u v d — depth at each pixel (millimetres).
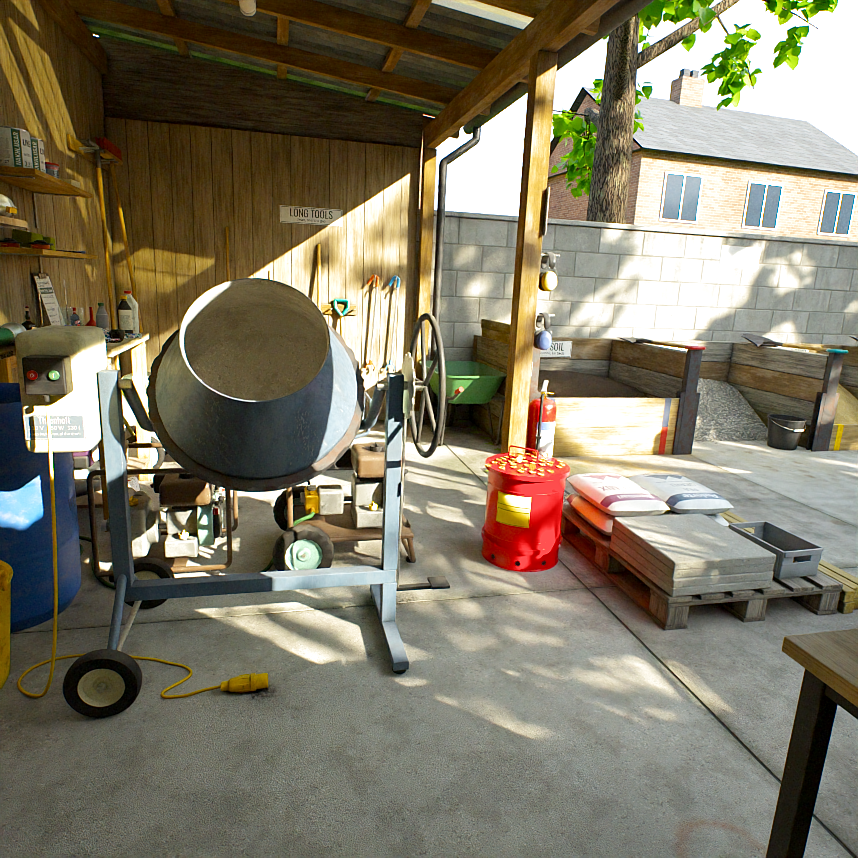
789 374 5469
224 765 1595
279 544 2485
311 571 2129
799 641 774
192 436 1750
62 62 3670
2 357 1675
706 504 2882
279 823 1434
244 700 1842
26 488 2040
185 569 2559
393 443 2060
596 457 4707
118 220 4708
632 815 1501
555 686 1975
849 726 1853
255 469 1795
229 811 1460
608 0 2326
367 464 2598
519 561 2752
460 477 4064
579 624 2347
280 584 2082
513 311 3168
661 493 2983
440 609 2408
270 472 1816
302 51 4104
